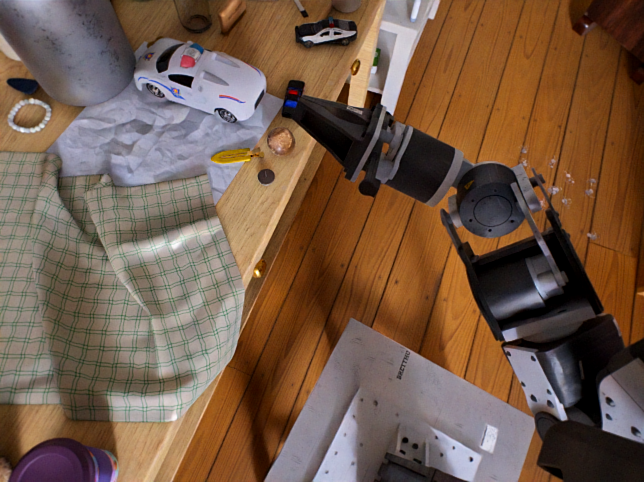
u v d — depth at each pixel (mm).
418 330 1370
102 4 645
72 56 649
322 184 1569
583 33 1858
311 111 374
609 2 1724
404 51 1295
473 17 1907
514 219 383
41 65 656
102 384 558
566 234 363
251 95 702
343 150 382
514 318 393
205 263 639
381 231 1501
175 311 610
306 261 1453
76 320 602
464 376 1322
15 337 592
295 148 722
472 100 1729
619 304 1415
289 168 707
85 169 699
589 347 355
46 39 613
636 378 278
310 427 822
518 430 827
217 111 749
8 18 581
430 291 1421
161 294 615
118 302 614
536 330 374
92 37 647
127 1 847
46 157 695
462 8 1927
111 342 593
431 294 1417
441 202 1549
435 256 1468
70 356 568
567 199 1562
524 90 1753
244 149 712
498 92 1747
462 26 1885
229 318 614
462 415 835
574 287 399
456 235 421
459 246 405
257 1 853
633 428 298
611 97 1746
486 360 1338
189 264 638
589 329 358
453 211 406
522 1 1950
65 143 718
